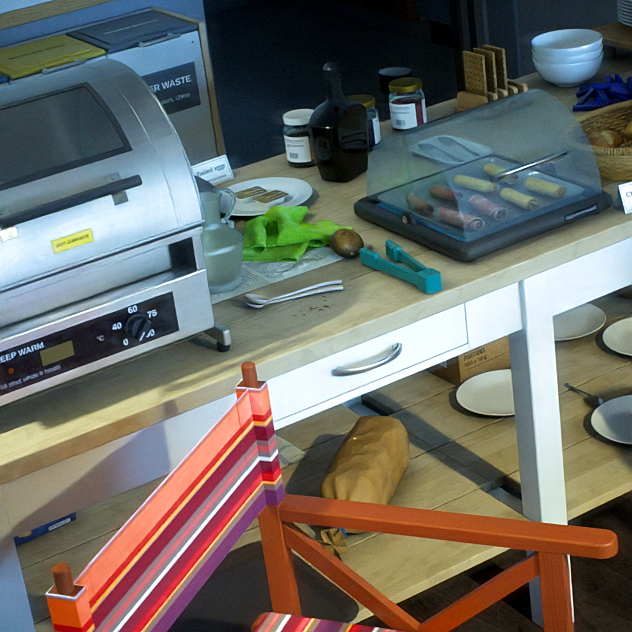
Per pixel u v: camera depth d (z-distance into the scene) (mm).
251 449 2265
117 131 2344
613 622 3060
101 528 3128
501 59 3372
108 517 3162
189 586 2120
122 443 2429
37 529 3120
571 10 4965
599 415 3255
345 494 2960
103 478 2430
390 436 3100
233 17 7575
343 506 2300
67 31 4346
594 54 3448
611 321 3675
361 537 2988
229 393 2449
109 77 2417
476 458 3195
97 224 2306
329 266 2771
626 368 3458
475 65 3361
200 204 2381
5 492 2347
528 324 2784
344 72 6546
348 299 2638
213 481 2166
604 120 3135
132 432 2377
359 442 3076
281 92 6402
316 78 6517
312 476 3209
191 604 2852
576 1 4932
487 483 3107
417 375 3546
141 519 1994
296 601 2396
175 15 4354
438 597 3201
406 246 2809
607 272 2865
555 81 3478
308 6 7543
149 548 2016
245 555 2966
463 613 2275
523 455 2926
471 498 3063
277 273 2769
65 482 2396
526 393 2852
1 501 2334
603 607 3106
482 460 3185
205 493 2147
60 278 2289
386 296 2630
